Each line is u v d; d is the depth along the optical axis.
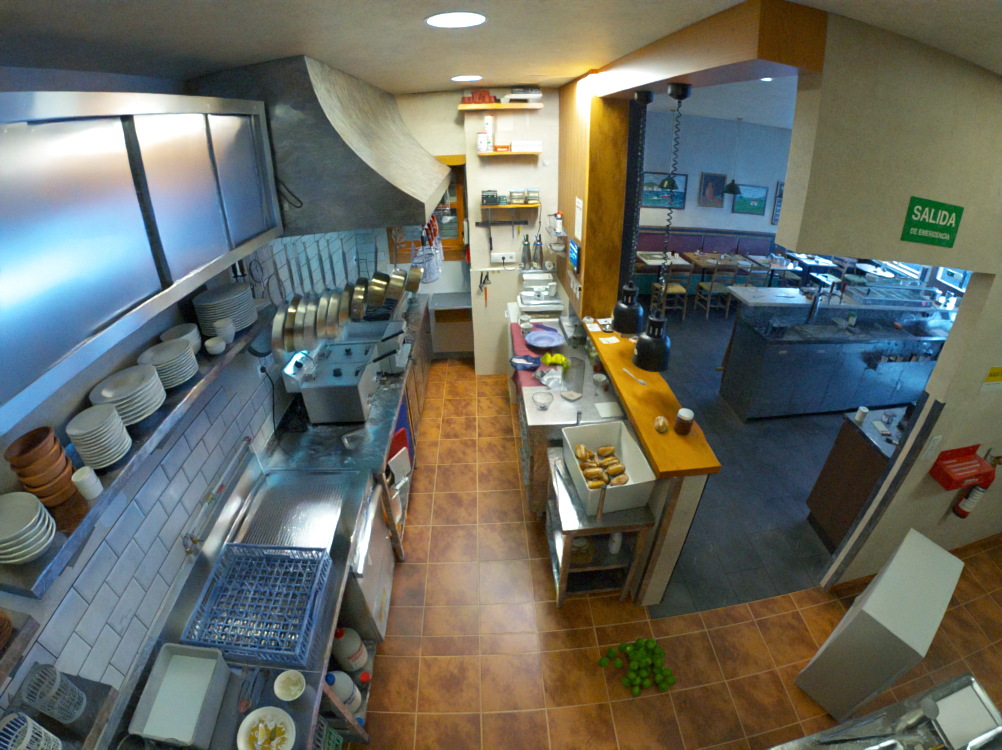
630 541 2.578
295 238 2.948
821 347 3.578
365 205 1.926
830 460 2.662
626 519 2.122
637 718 1.880
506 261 4.264
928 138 1.005
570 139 3.223
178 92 1.508
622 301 2.623
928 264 1.235
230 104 1.365
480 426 4.100
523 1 1.110
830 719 1.686
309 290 3.243
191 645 1.334
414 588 2.632
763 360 3.624
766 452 3.612
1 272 0.582
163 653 1.232
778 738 1.668
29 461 0.792
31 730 0.584
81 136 0.758
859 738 0.986
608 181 2.756
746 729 1.742
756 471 3.414
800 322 3.872
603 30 1.435
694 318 6.204
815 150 1.054
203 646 1.325
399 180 2.044
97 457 0.976
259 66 1.556
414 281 2.113
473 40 1.638
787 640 2.131
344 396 2.615
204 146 1.261
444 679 2.117
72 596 0.981
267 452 2.445
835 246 1.208
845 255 1.223
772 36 0.895
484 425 4.112
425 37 1.532
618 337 2.998
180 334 1.608
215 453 1.925
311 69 1.635
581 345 3.461
